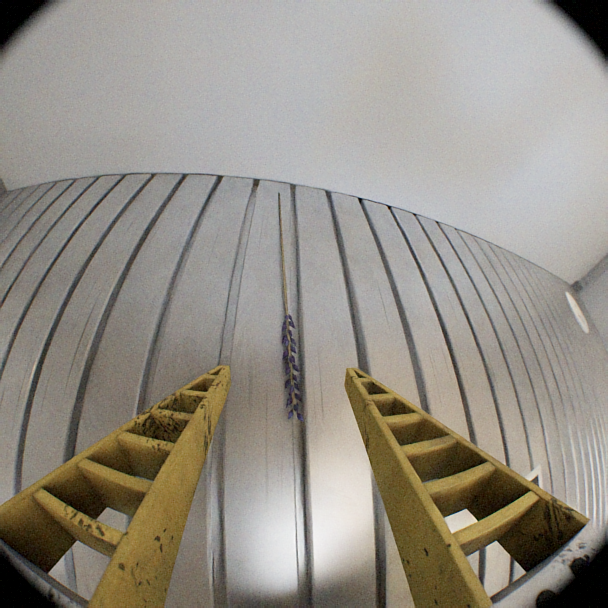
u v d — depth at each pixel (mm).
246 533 91
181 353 148
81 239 180
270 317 180
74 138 189
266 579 73
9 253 142
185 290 177
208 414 71
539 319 289
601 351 344
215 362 150
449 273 277
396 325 203
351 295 223
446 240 329
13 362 95
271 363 159
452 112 205
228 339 175
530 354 229
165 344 148
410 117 222
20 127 127
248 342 165
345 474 123
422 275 264
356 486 119
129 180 253
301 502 117
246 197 269
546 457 139
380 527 107
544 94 131
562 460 137
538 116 164
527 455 141
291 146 265
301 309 192
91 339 133
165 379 135
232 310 190
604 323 392
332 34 145
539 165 230
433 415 158
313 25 136
